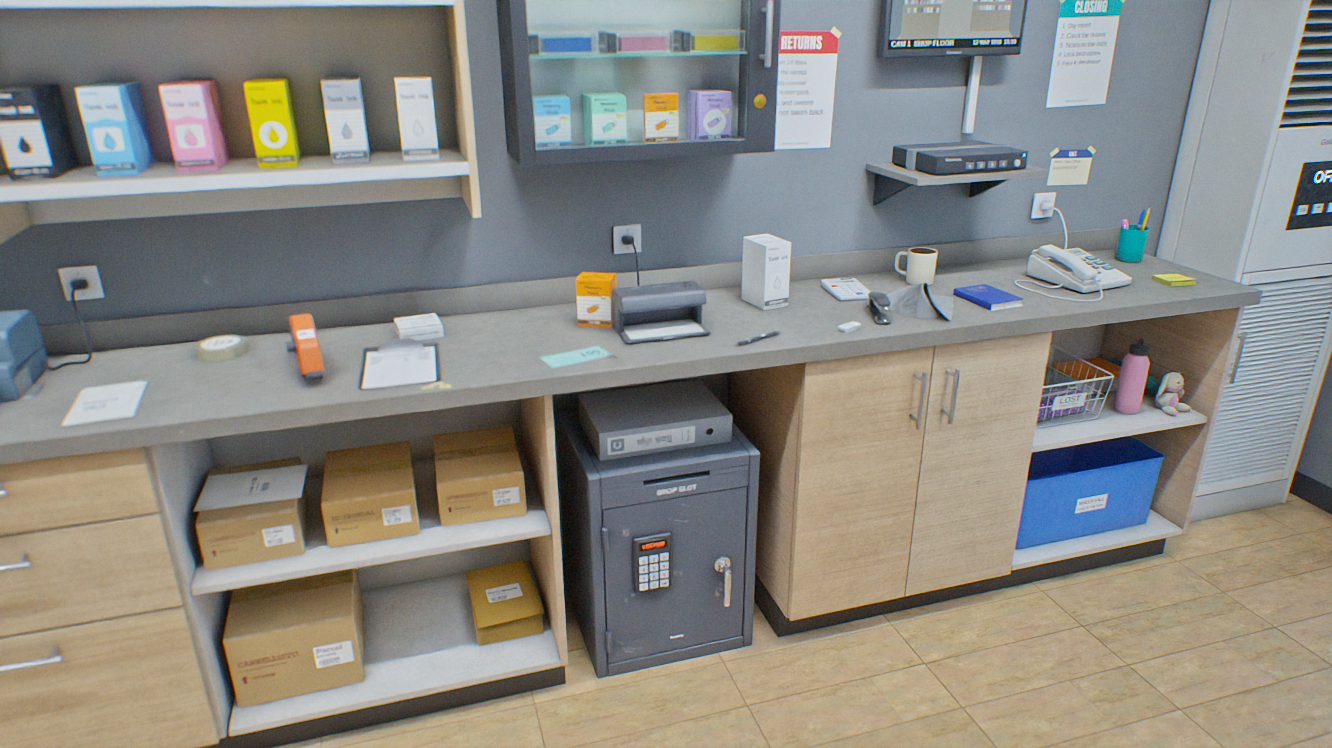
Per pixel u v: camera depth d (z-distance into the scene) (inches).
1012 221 105.56
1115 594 102.68
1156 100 105.35
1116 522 106.39
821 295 93.76
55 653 69.33
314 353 71.36
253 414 67.24
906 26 89.53
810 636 96.21
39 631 69.27
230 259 81.33
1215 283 96.71
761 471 94.90
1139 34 101.33
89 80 72.59
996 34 92.83
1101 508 104.62
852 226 99.37
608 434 83.65
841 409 84.27
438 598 95.46
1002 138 100.97
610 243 91.64
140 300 80.34
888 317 86.91
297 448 88.95
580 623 96.60
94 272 77.83
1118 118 104.68
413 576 98.20
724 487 86.15
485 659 86.40
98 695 72.49
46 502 65.70
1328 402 117.15
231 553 74.84
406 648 87.99
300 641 79.90
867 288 95.98
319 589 84.19
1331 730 83.17
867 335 82.16
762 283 88.56
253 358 77.89
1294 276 105.81
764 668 91.60
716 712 85.93
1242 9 98.28
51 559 67.33
